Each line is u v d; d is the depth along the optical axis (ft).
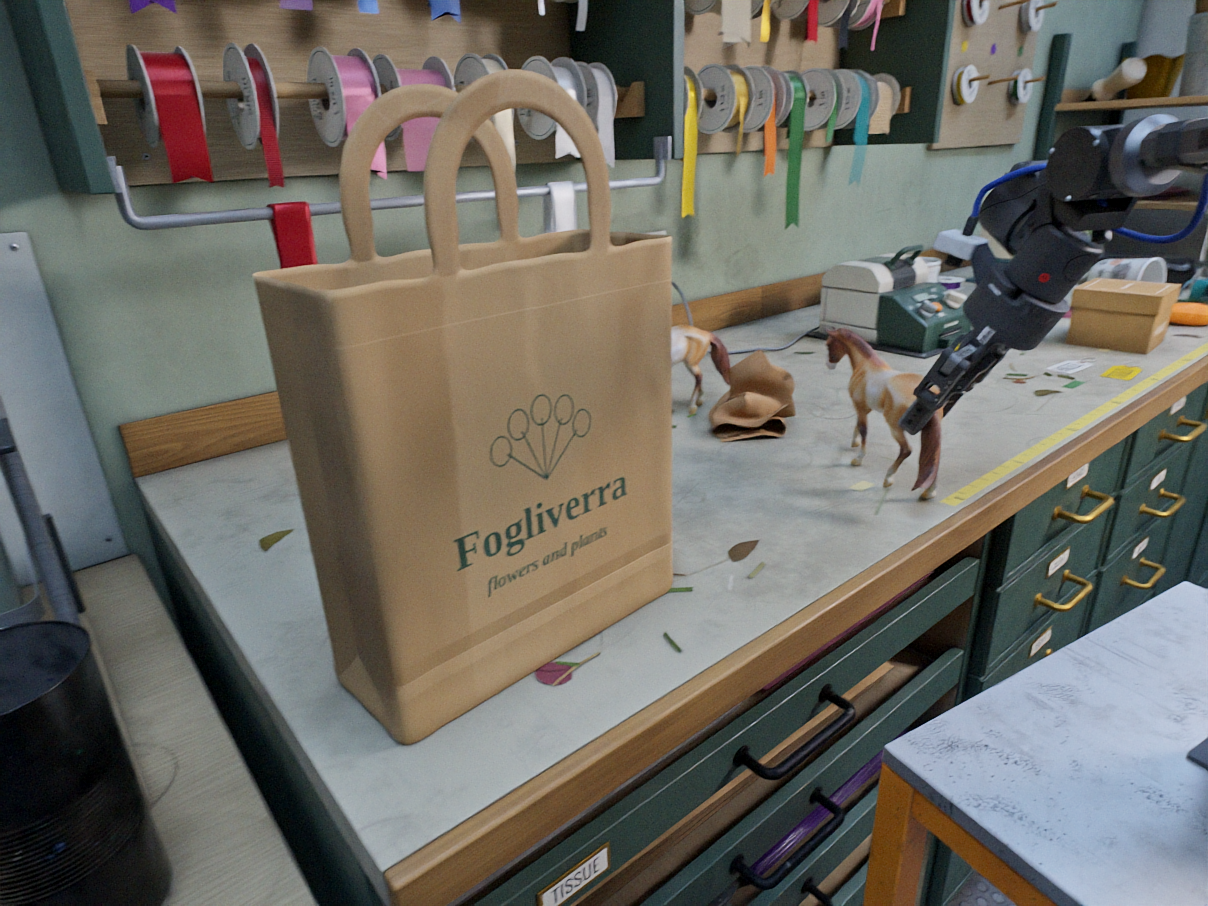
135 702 2.304
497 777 1.553
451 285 1.424
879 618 2.778
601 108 3.329
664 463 1.998
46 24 1.973
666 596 2.146
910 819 1.803
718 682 1.812
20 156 2.613
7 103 2.555
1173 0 7.863
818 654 2.769
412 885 1.352
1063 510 3.464
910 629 2.867
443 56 3.404
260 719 2.079
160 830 1.861
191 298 3.066
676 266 4.738
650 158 3.569
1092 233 2.057
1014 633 3.497
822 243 5.624
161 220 2.294
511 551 1.703
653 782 2.106
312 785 1.713
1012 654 3.540
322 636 2.029
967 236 2.312
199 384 3.173
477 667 1.723
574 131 1.530
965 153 6.567
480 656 1.720
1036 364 4.095
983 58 6.228
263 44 2.945
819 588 2.155
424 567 1.548
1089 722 1.854
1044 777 1.703
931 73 4.681
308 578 2.309
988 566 3.201
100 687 1.495
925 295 4.505
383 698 1.642
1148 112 8.273
